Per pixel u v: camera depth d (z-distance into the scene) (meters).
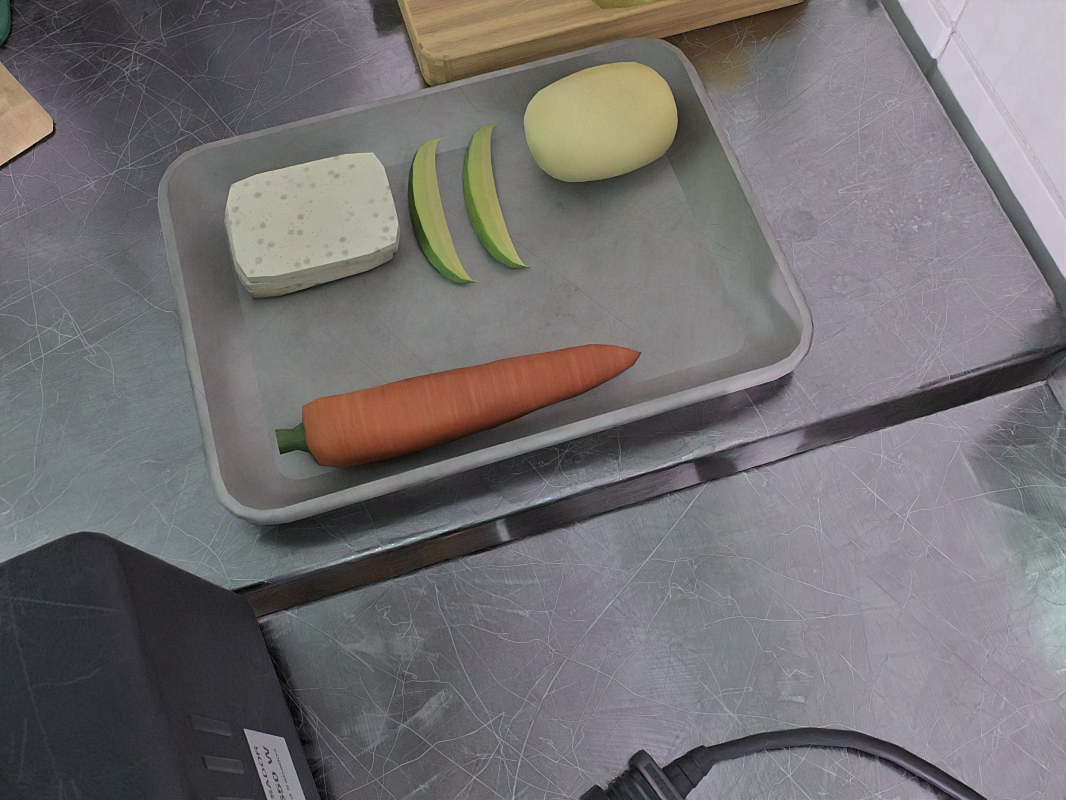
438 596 0.427
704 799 0.393
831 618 0.421
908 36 0.561
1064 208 0.479
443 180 0.510
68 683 0.270
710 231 0.494
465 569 0.431
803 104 0.528
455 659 0.416
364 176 0.485
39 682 0.270
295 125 0.498
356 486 0.422
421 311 0.480
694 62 0.540
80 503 0.446
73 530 0.441
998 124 0.505
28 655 0.273
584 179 0.485
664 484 0.471
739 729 0.403
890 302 0.480
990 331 0.473
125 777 0.260
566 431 0.430
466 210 0.503
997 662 0.412
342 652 0.418
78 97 0.537
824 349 0.471
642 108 0.473
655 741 0.402
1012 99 0.489
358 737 0.404
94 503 0.446
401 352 0.472
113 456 0.455
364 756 0.402
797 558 0.431
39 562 0.284
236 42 0.551
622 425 0.457
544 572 0.430
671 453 0.451
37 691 0.269
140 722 0.267
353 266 0.479
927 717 0.404
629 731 0.404
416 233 0.493
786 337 0.457
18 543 0.439
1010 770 0.396
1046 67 0.460
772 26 0.550
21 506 0.446
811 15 0.552
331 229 0.474
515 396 0.432
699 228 0.497
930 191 0.505
